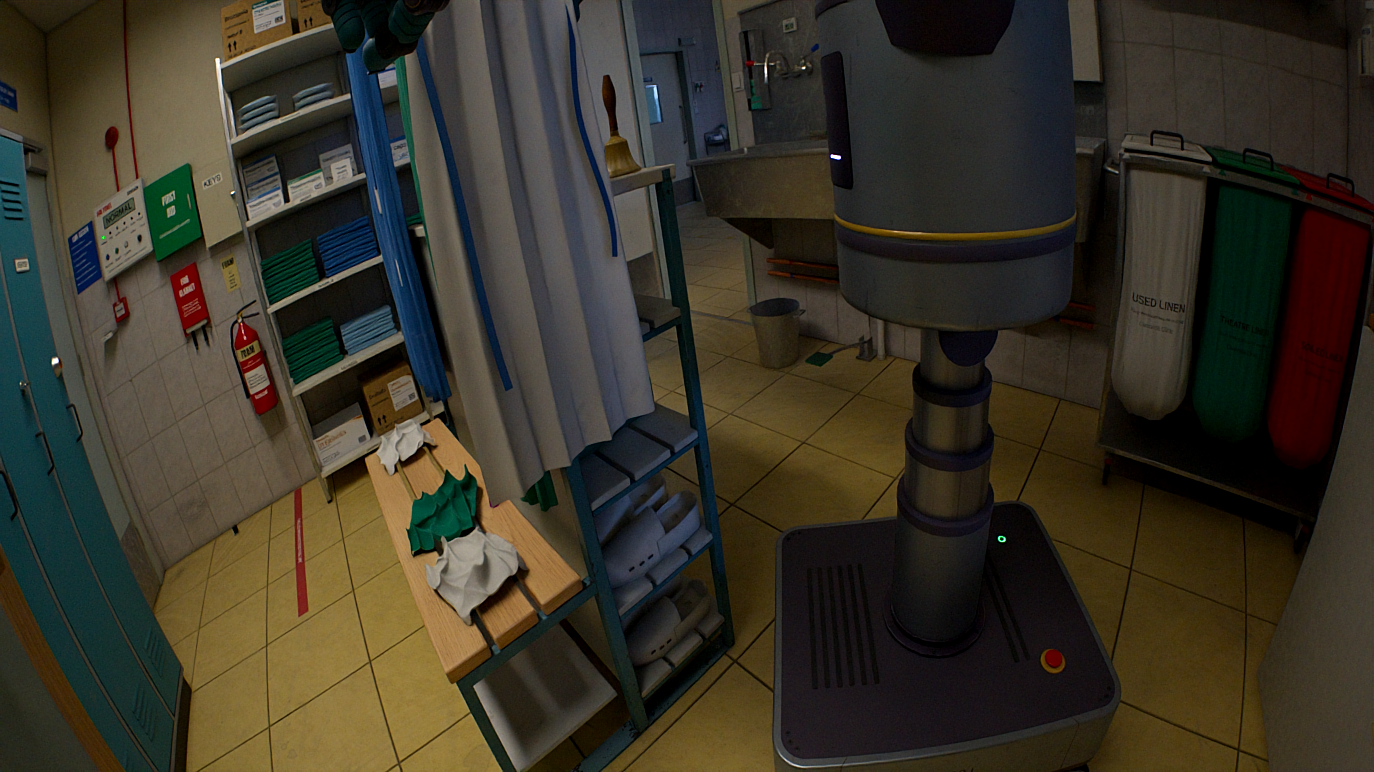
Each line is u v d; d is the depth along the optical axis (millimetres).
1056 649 746
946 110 478
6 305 509
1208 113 1078
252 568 1891
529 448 784
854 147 582
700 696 1196
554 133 721
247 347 2100
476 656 812
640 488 1298
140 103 1492
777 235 2845
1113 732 802
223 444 2169
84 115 1220
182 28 1568
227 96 1857
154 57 1486
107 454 1547
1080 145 1445
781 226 2802
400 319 1503
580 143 749
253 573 1857
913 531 792
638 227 3609
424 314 1328
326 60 2220
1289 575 796
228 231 1985
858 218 612
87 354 1481
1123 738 779
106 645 756
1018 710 685
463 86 620
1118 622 1013
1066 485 1475
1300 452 800
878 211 577
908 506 802
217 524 2172
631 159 936
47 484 643
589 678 1122
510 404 752
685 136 8217
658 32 7369
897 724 736
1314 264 670
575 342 807
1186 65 1087
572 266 765
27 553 481
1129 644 950
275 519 2245
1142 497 1318
